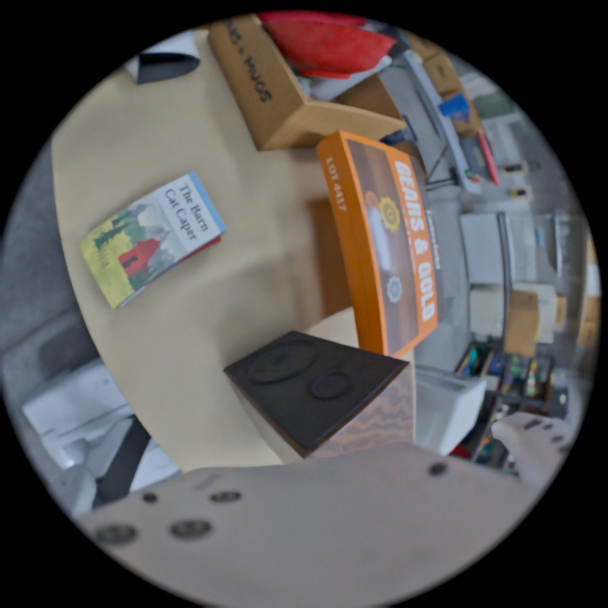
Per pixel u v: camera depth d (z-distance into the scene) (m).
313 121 0.297
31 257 0.513
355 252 0.333
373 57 0.187
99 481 0.297
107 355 0.273
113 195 0.247
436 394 0.960
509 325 1.281
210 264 0.358
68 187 0.194
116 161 0.235
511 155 1.803
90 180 0.216
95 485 0.271
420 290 0.394
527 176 1.759
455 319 2.058
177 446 0.343
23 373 0.507
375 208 0.308
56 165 0.168
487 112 2.867
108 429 0.609
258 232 0.397
